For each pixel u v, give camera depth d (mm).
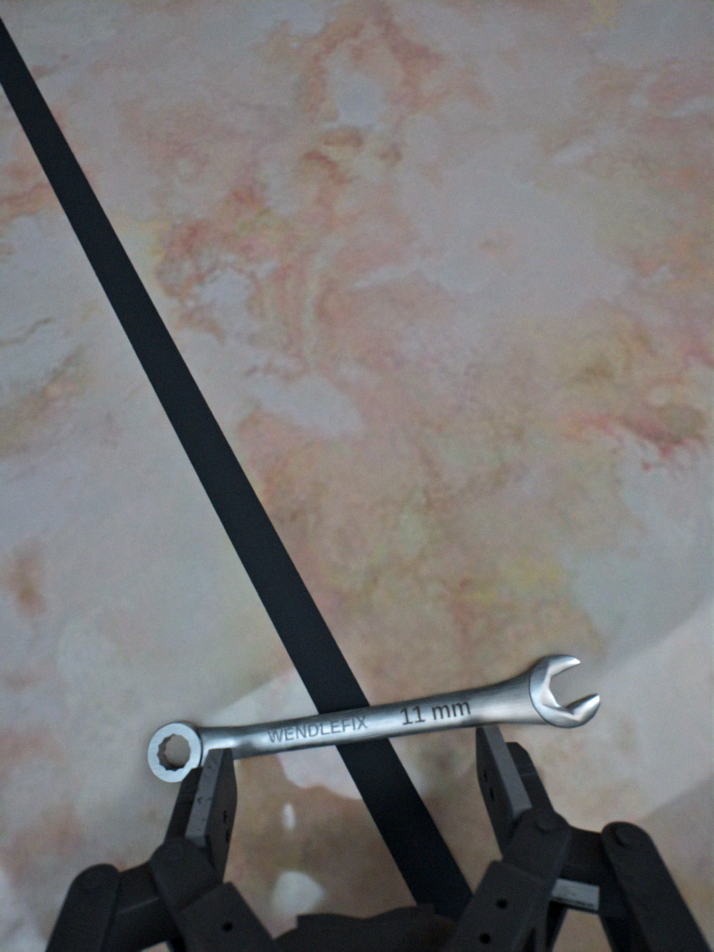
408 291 280
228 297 287
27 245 308
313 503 251
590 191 289
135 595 245
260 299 285
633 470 244
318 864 210
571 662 218
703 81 304
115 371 280
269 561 245
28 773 227
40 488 264
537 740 216
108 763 226
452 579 237
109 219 308
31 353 287
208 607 241
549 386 259
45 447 270
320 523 248
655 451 246
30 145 330
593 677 221
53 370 283
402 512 247
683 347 259
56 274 300
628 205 284
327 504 251
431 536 243
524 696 216
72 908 143
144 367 278
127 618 243
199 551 249
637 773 210
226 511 253
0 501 264
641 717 215
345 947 131
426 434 257
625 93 306
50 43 355
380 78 323
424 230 290
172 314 287
